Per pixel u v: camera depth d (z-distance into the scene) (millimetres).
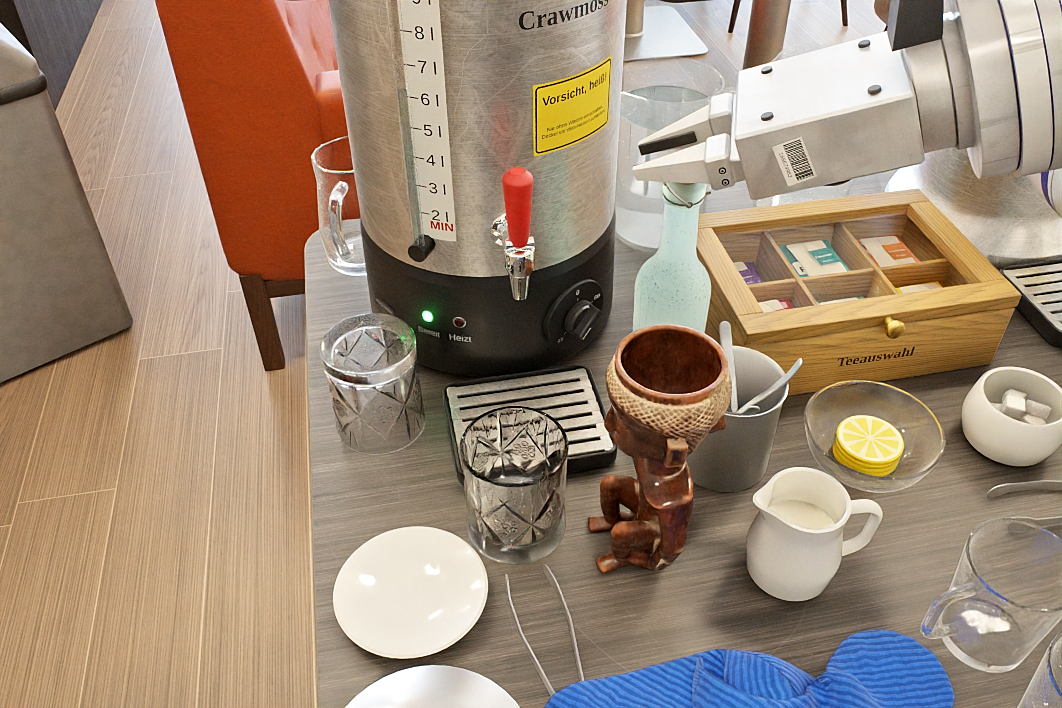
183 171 2644
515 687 641
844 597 693
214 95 1568
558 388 838
